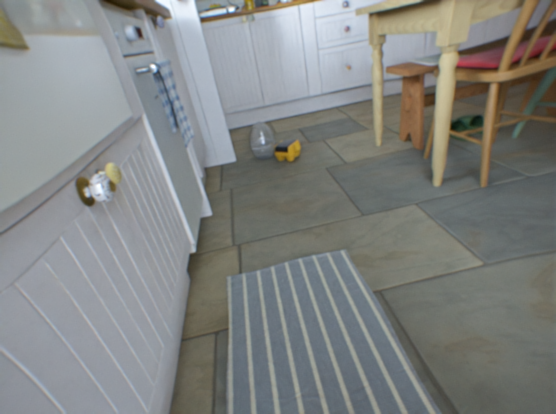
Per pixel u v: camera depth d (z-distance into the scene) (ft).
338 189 5.153
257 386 2.463
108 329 1.575
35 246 1.235
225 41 8.589
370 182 5.177
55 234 1.349
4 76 1.242
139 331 1.893
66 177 1.469
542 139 5.477
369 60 9.431
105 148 2.004
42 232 1.283
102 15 2.433
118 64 2.465
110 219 1.850
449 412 2.158
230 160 7.036
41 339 1.189
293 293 3.267
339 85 9.625
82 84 1.733
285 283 3.404
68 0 1.897
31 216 1.251
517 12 9.590
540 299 2.800
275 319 3.013
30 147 1.231
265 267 3.737
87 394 1.364
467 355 2.449
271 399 2.364
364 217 4.311
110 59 2.211
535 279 2.981
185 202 3.699
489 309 2.763
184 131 3.581
